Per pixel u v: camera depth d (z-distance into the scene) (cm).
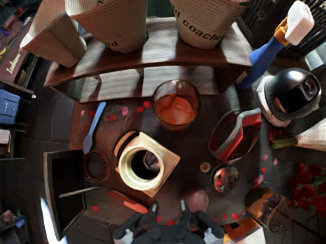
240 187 21.5
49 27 8.2
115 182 24.4
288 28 8.4
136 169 18.6
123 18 9.5
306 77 13.0
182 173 23.8
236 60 13.9
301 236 52.0
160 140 25.7
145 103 27.5
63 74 16.3
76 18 7.6
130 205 21.6
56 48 11.5
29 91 124.3
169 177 23.8
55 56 12.7
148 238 8.3
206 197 18.1
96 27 9.3
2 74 74.1
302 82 13.4
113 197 23.5
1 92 76.8
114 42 13.0
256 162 22.3
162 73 27.9
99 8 6.9
